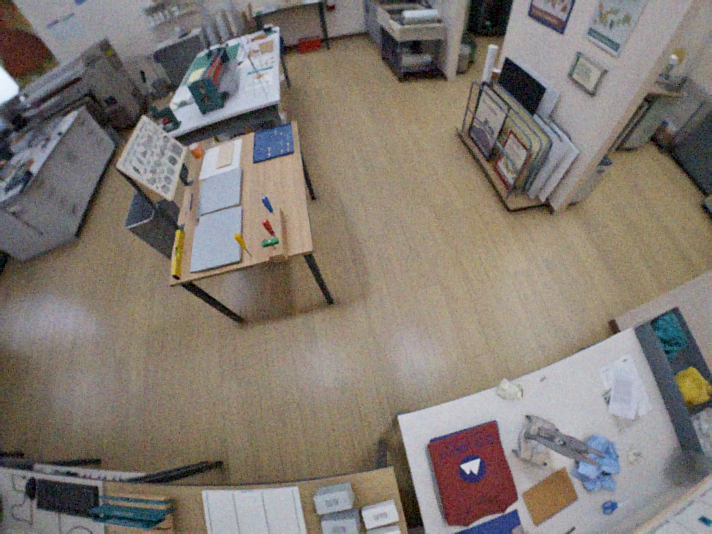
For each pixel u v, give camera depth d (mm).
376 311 1941
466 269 2026
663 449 710
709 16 1398
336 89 3430
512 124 2074
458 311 1882
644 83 1013
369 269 2099
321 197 2480
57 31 2726
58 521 632
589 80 1335
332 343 1860
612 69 1160
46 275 2451
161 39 3609
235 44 2687
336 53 4113
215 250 1293
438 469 817
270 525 671
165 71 3838
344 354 1818
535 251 2038
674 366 854
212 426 1627
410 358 1765
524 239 2099
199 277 1268
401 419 953
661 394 813
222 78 1899
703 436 629
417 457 879
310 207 2436
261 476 1461
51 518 634
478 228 2186
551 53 1571
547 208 2215
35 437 1542
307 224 1350
